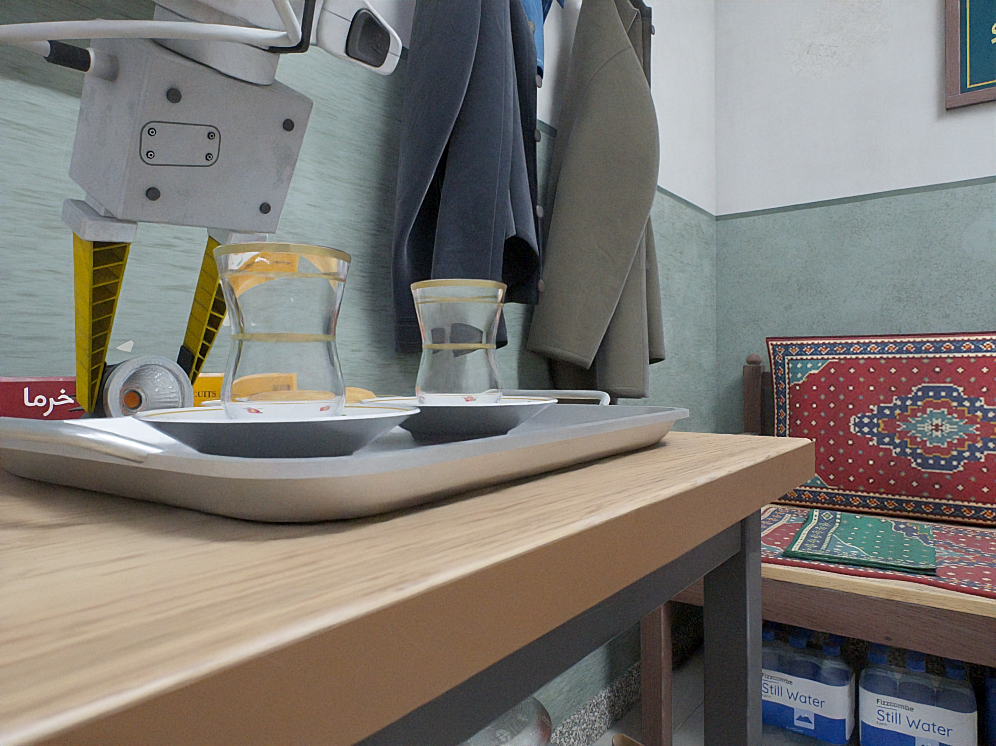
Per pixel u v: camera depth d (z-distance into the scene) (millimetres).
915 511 1594
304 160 839
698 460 313
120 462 192
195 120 305
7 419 195
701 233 1959
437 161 865
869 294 1806
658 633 1358
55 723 82
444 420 347
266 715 104
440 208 876
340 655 116
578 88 1231
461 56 852
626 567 205
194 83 296
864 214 1813
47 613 117
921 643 1092
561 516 193
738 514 292
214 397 597
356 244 906
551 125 1303
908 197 1752
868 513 1692
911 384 1594
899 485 1595
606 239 1181
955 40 1672
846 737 1359
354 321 903
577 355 1159
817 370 1725
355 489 178
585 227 1179
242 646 103
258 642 105
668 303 1761
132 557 152
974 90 1659
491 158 857
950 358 1559
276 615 115
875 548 1309
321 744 113
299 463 163
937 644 1079
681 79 1839
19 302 594
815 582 1188
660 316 1294
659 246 1716
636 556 210
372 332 929
